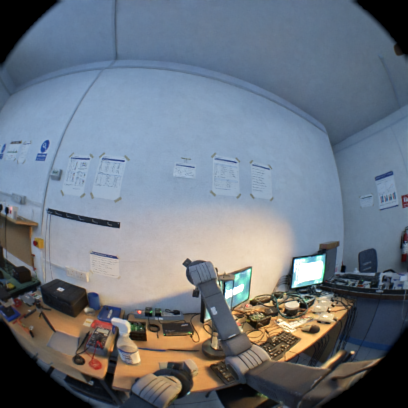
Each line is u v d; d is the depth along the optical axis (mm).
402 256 613
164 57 1158
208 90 1252
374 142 1384
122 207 841
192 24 770
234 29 808
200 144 1089
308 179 1398
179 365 185
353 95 1077
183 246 903
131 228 832
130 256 791
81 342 236
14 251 392
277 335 463
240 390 239
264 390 74
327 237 1347
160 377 126
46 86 707
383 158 1229
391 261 834
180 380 138
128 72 1052
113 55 960
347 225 1973
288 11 448
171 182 968
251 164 1185
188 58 1198
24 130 586
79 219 725
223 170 1095
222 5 544
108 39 732
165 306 772
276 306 753
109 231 784
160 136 1011
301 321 541
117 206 832
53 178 676
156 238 866
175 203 947
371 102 972
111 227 793
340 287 748
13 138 508
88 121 858
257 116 1356
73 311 387
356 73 734
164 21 702
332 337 481
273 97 1567
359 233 1667
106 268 721
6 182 451
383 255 1039
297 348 329
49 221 633
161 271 827
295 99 1596
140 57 1101
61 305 357
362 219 1656
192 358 361
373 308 413
